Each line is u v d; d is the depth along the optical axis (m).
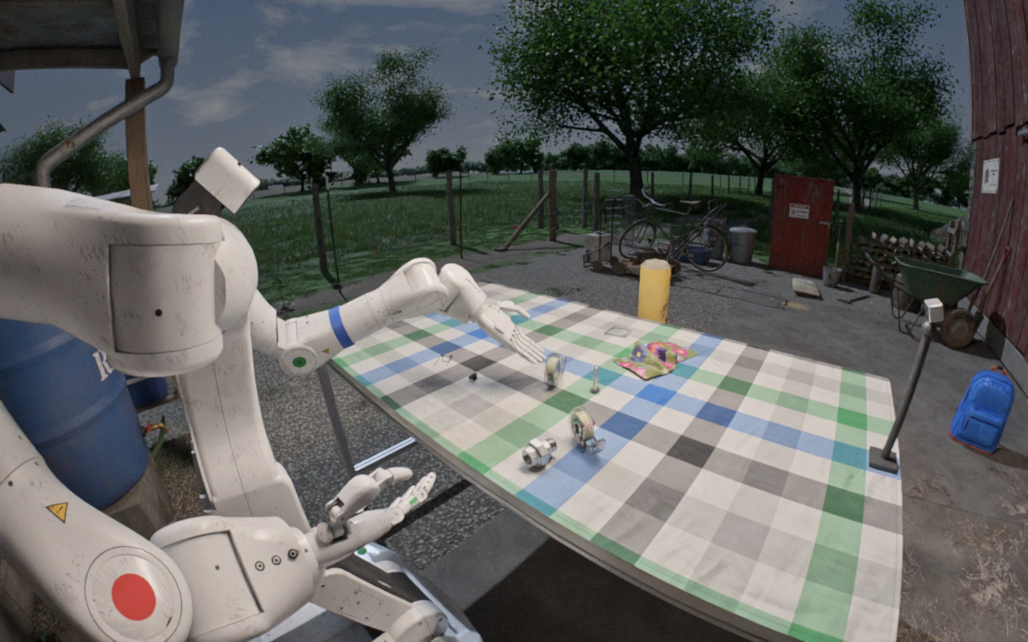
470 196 20.480
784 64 14.206
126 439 0.896
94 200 0.155
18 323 0.516
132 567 0.129
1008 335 2.134
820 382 0.863
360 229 9.414
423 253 6.778
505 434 0.746
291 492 0.428
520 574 1.213
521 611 1.068
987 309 2.668
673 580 0.424
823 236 4.873
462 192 23.485
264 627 0.185
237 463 0.385
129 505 0.814
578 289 4.534
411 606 0.668
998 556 0.773
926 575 0.870
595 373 0.876
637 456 0.672
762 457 0.635
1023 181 1.937
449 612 0.786
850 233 4.582
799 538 0.451
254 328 0.616
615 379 0.944
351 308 0.749
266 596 0.202
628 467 0.646
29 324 0.551
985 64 2.386
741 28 8.515
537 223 10.173
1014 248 2.150
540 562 1.264
